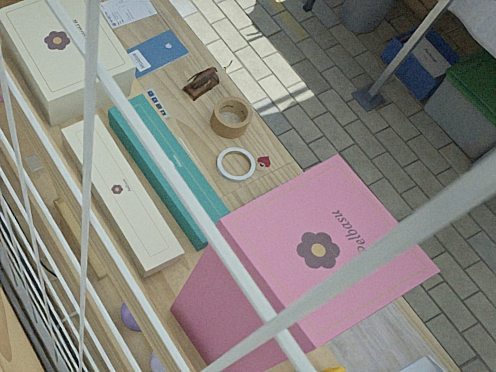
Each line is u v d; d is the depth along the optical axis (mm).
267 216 346
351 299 326
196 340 515
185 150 611
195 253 566
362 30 2352
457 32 2374
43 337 1059
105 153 576
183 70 1355
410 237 73
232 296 390
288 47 2343
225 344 450
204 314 460
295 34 2369
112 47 599
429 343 1107
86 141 189
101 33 606
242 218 345
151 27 1404
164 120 625
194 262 562
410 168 2128
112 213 551
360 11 2273
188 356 527
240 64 2310
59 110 599
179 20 1413
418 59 2195
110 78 158
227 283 386
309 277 331
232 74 2290
